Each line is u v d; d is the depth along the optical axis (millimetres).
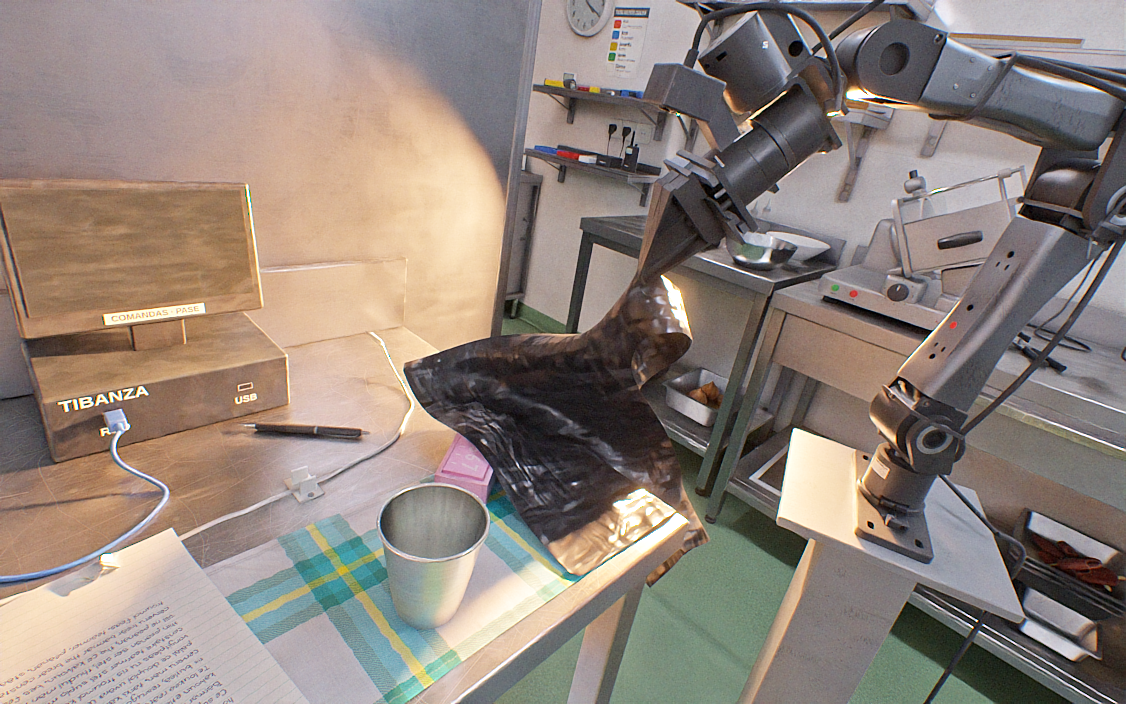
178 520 486
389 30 759
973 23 1742
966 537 622
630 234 2096
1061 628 1488
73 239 533
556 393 679
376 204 846
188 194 592
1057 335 511
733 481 1891
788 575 1801
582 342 612
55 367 548
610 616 623
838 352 1554
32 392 614
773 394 2380
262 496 528
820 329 1577
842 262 2142
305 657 391
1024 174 1236
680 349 634
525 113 978
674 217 515
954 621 1480
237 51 647
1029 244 521
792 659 726
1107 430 1195
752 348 1867
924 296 1539
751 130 477
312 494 536
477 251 1025
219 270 629
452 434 671
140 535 465
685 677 1411
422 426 676
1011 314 532
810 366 1617
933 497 686
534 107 3113
